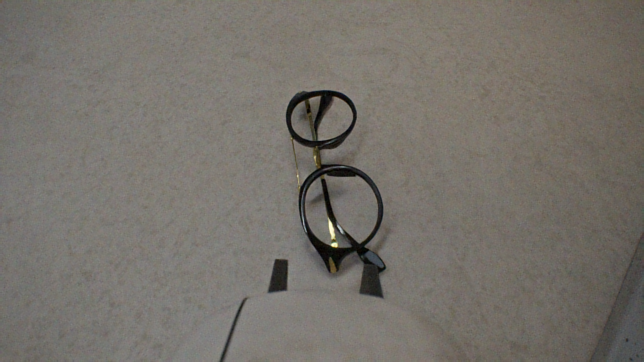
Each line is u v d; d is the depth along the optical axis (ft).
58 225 0.657
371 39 0.960
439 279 0.598
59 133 0.782
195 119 0.802
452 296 0.582
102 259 0.621
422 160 0.735
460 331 0.552
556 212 0.666
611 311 0.561
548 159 0.735
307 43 0.952
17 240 0.641
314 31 0.981
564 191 0.692
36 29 0.997
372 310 0.224
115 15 1.031
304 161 0.735
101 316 0.568
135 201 0.685
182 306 0.576
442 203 0.679
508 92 0.845
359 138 0.769
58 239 0.642
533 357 0.531
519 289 0.588
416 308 0.572
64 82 0.874
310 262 0.616
